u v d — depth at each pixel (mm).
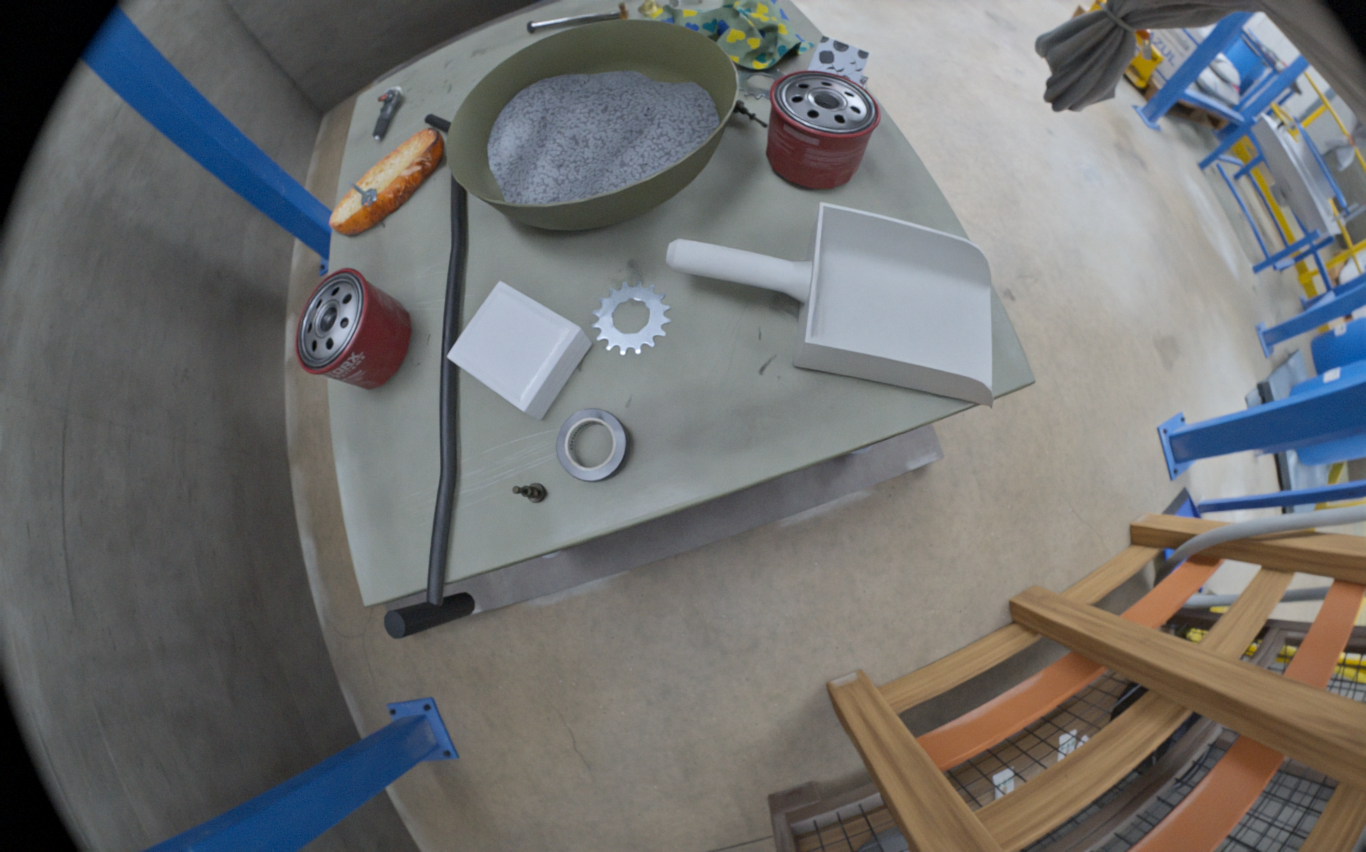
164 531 508
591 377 387
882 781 590
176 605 489
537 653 985
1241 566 988
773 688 977
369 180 387
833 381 387
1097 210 1156
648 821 927
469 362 350
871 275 397
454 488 370
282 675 758
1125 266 1128
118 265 339
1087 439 1050
